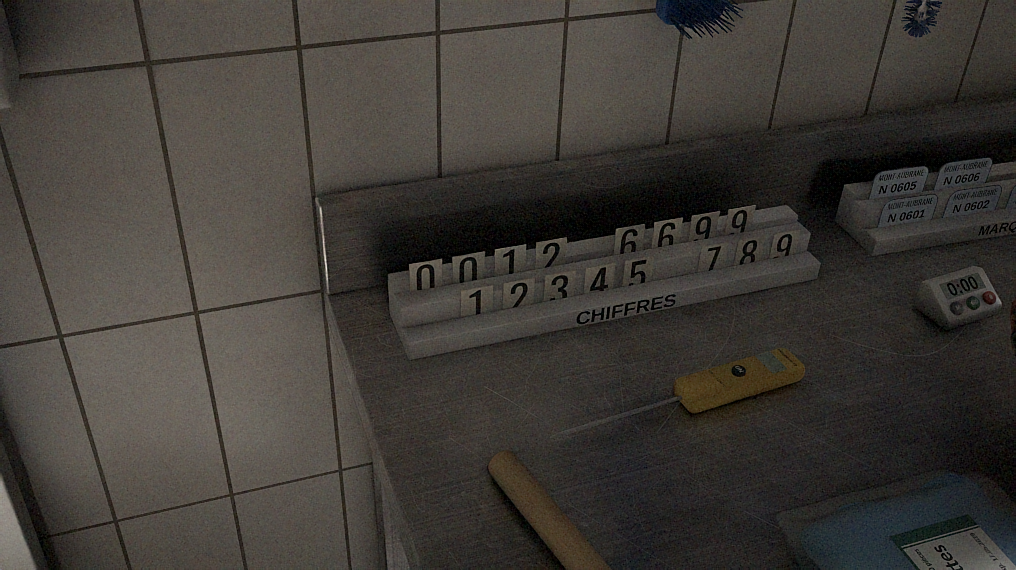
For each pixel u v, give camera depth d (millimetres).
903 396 855
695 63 969
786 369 851
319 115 868
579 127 966
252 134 857
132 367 950
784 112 1041
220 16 792
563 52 913
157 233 880
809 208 1099
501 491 755
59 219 842
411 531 721
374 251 939
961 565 652
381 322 919
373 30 841
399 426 809
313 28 822
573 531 687
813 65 1018
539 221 984
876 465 787
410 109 894
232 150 859
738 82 999
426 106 898
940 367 888
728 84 996
